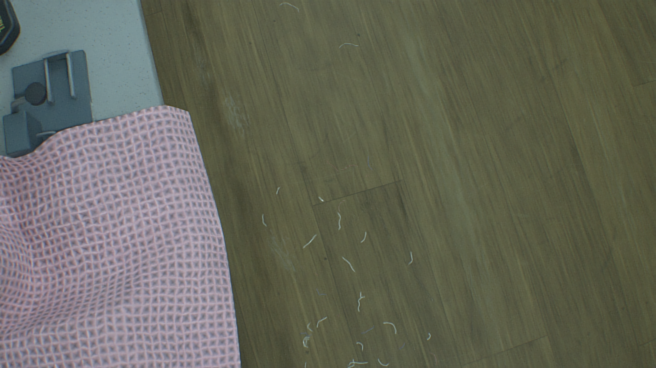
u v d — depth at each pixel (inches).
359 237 54.68
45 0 24.06
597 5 59.31
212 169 55.15
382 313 53.70
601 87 57.87
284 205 54.88
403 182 55.61
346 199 55.17
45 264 22.18
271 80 56.66
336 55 57.27
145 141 23.10
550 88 57.61
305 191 55.15
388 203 55.26
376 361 53.02
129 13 24.07
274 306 53.46
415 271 54.39
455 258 54.70
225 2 57.74
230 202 54.75
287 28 57.53
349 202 55.14
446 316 53.85
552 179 56.19
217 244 23.39
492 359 53.38
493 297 54.26
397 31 57.89
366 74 57.09
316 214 54.86
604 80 58.00
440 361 53.20
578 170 56.43
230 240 54.22
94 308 20.56
